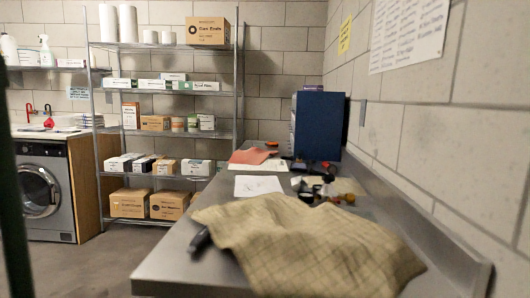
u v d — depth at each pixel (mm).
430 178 604
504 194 405
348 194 828
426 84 640
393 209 733
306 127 1373
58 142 1984
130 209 2318
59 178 2040
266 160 1366
